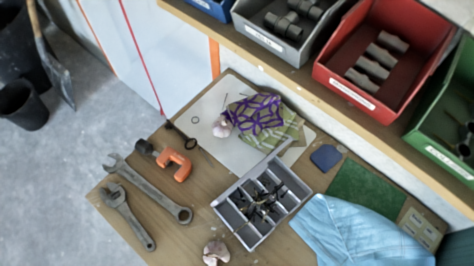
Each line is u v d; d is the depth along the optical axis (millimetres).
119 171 652
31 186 1470
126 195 633
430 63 308
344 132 665
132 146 1582
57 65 1456
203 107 738
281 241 600
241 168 667
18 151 1559
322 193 646
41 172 1506
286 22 374
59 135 1606
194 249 590
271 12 415
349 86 320
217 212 601
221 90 762
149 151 661
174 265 576
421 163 318
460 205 304
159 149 687
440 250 622
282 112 696
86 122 1645
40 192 1457
